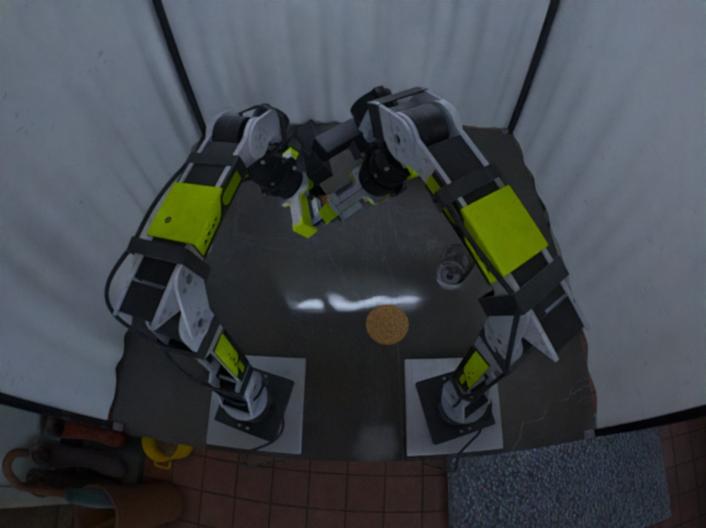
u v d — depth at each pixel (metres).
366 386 0.714
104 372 0.668
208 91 1.034
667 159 0.458
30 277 0.464
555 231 0.904
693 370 0.394
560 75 0.780
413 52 0.926
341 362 0.742
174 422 0.664
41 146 0.465
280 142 0.484
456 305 0.808
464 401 0.533
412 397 0.689
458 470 1.176
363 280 0.847
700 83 0.349
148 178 0.877
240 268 0.869
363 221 0.940
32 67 0.400
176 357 0.744
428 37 0.881
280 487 1.168
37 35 0.394
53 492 0.532
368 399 0.699
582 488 1.085
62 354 0.536
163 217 0.343
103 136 0.654
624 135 0.572
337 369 0.734
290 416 0.670
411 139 0.324
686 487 0.997
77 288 0.589
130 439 1.200
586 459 1.149
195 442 0.643
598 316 0.698
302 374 0.718
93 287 0.646
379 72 0.992
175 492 1.090
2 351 0.384
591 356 0.706
